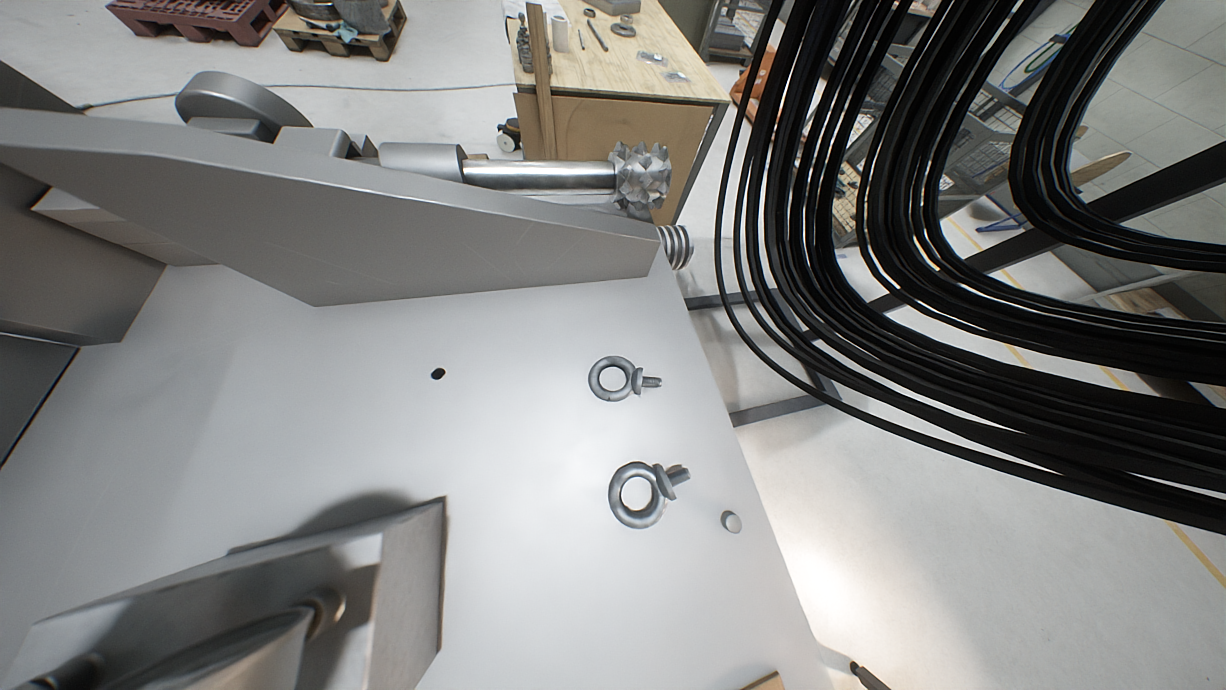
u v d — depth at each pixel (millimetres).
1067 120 677
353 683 121
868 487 1386
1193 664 1247
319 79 2207
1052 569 1342
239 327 242
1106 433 350
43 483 180
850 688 1029
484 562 196
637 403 266
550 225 224
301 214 171
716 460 253
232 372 225
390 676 135
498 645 179
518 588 193
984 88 1805
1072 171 2223
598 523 217
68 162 125
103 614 119
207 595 126
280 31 2209
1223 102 1980
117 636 117
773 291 1832
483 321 280
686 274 1858
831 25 586
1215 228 2065
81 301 208
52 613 157
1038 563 1345
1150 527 1529
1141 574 1400
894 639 1118
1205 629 1325
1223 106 1982
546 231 230
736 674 190
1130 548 1454
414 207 183
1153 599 1352
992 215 2932
